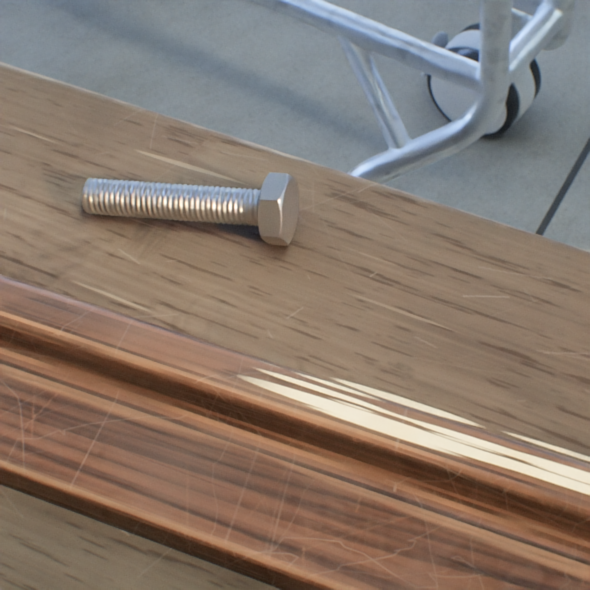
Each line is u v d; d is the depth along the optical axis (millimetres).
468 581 345
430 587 345
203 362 373
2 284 393
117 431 378
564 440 378
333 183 438
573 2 1406
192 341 377
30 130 461
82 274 423
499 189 1651
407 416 358
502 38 1314
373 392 362
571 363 392
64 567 365
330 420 359
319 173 441
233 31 1845
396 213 429
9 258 429
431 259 418
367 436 356
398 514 357
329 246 423
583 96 1732
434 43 1676
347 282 415
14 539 371
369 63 1421
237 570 360
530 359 394
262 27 1846
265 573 355
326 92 1766
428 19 1834
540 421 382
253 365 371
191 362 373
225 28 1850
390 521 356
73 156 453
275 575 354
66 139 458
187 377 371
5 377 391
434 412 358
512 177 1661
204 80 1794
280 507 361
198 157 449
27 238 433
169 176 445
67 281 422
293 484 364
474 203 1641
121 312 414
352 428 358
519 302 406
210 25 1855
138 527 366
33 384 389
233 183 441
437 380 392
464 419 356
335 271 418
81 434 378
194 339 378
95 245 430
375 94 1417
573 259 414
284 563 351
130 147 454
